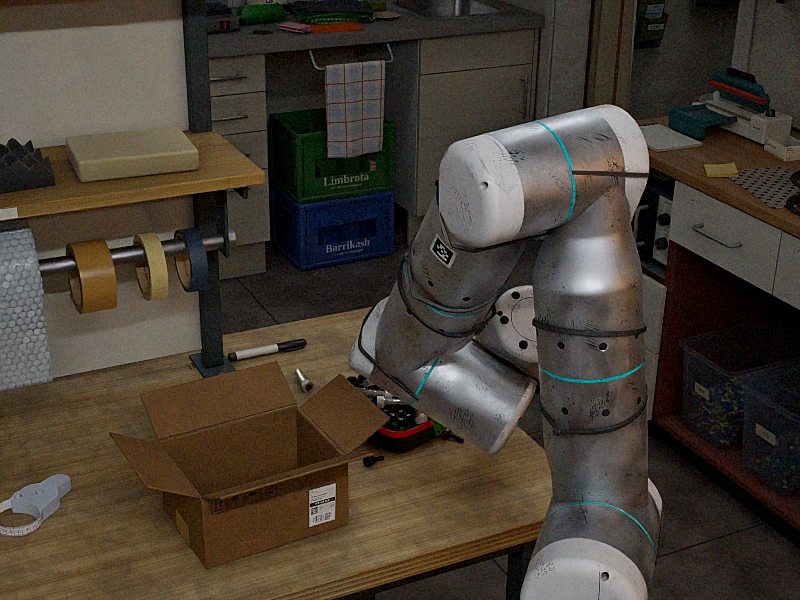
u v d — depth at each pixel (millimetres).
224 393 1643
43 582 1473
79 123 1748
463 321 1272
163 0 1735
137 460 1477
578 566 1132
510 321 1416
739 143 3338
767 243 2881
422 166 4675
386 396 1780
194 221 1888
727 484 3286
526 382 1412
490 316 1321
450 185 1101
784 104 3580
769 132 3304
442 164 1104
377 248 4744
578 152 1085
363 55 4941
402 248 4854
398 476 1700
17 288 1584
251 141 4316
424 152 4655
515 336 1409
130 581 1478
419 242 1223
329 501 1560
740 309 3425
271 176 4730
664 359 3365
